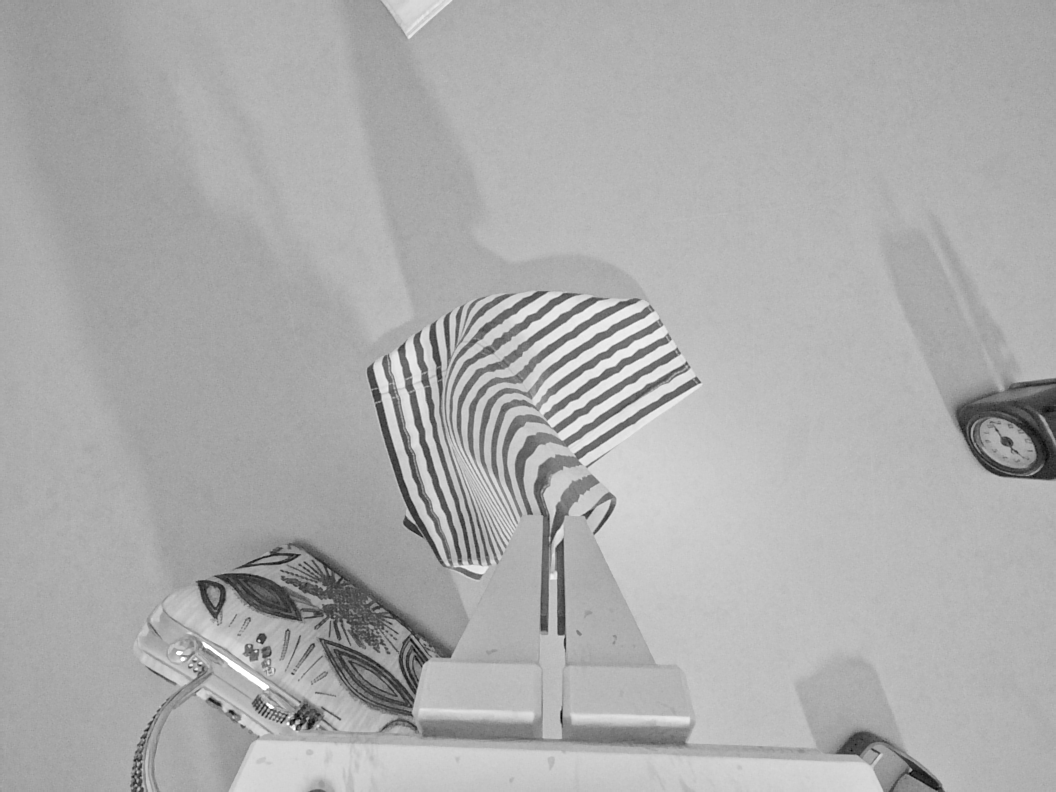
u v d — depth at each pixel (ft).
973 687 1.142
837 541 1.167
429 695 0.296
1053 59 1.261
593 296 1.159
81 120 1.243
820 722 1.136
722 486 1.176
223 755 1.127
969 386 1.196
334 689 0.790
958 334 1.206
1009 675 1.144
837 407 1.191
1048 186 1.235
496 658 0.325
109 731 1.131
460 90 1.251
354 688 0.806
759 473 1.179
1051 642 1.150
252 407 1.189
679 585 1.159
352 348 1.200
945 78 1.256
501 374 0.935
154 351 1.199
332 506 1.171
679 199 1.231
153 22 1.264
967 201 1.232
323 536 1.166
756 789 0.238
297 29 1.263
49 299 1.208
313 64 1.256
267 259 1.217
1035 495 1.176
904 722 1.136
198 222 1.224
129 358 1.197
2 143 1.238
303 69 1.255
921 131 1.245
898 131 1.245
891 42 1.264
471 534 1.043
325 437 1.183
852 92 1.253
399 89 1.251
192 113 1.245
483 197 1.230
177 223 1.223
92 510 1.169
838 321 1.208
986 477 1.179
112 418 1.186
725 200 1.231
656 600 1.156
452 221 1.225
